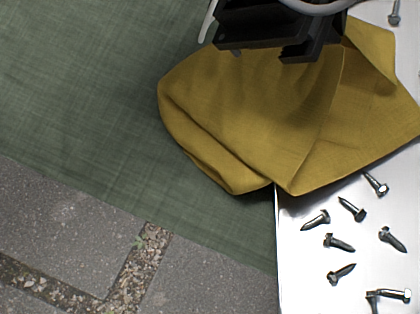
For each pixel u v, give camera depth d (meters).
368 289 0.694
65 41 0.760
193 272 0.702
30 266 0.704
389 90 0.731
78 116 0.740
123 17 0.766
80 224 0.714
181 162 0.727
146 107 0.742
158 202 0.718
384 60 0.722
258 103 0.709
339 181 0.720
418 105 0.728
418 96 0.741
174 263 0.704
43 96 0.746
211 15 0.591
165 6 0.769
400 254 0.702
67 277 0.702
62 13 0.768
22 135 0.736
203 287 0.698
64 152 0.731
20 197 0.721
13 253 0.708
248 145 0.696
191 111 0.714
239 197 0.718
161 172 0.725
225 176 0.697
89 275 0.702
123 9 0.769
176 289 0.698
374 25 0.741
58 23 0.765
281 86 0.714
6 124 0.739
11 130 0.737
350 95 0.728
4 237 0.712
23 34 0.763
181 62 0.732
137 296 0.697
